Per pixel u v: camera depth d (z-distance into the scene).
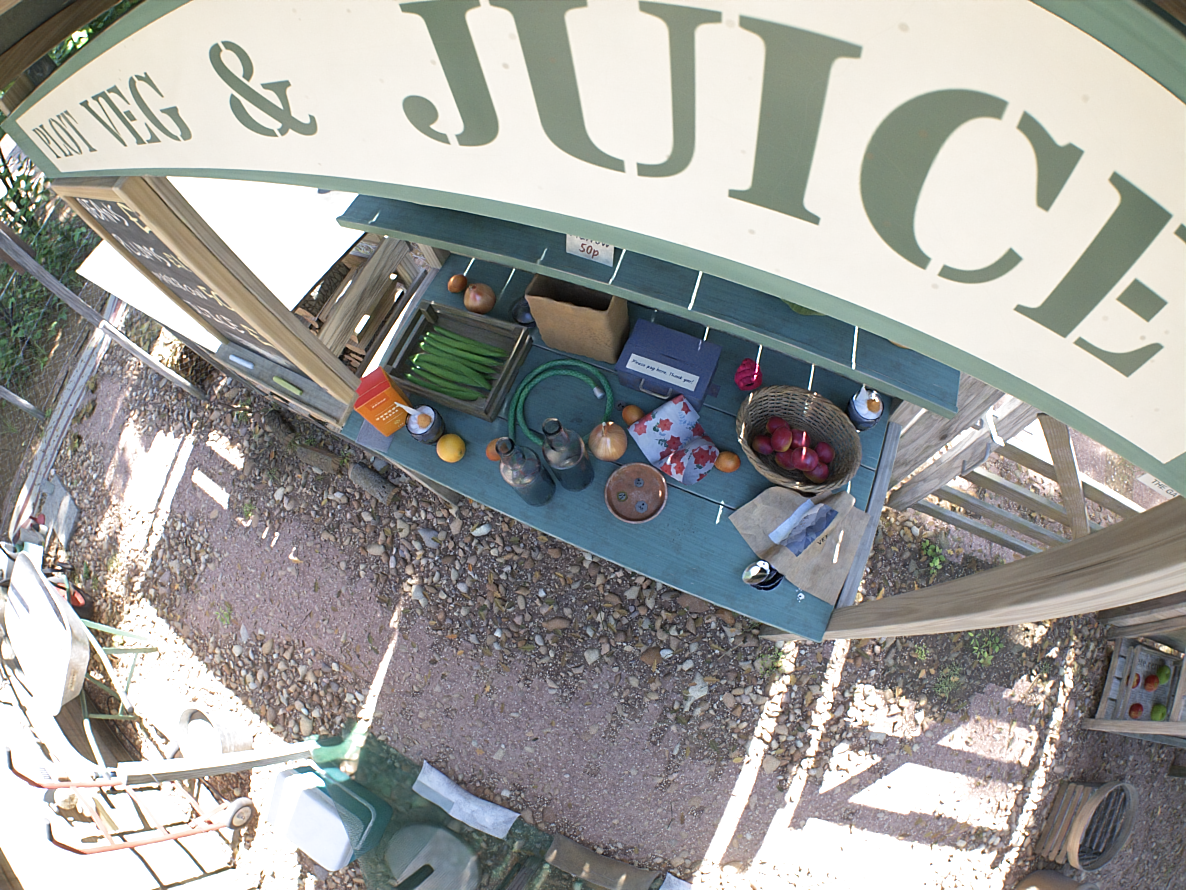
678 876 1.474
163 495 2.288
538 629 1.868
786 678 1.687
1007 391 0.138
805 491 1.000
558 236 0.895
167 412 2.484
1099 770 1.216
